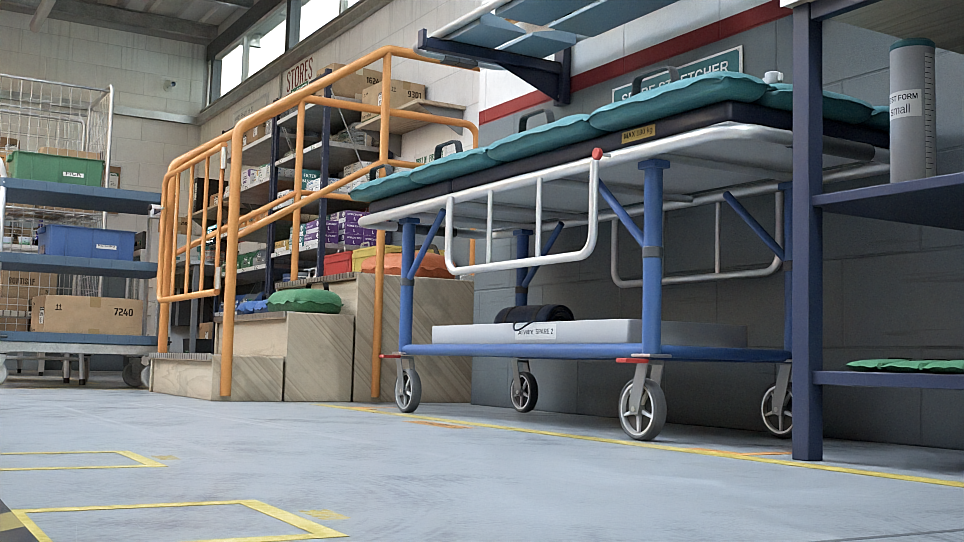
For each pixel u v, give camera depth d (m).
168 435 2.138
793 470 1.744
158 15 10.257
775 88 2.194
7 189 4.733
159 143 10.446
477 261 4.232
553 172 2.622
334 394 4.095
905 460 2.014
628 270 3.390
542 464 1.729
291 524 1.026
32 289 5.800
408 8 6.601
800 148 1.996
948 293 2.384
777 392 2.584
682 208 3.184
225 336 3.874
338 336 4.118
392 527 1.028
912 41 1.972
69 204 5.157
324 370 4.080
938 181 1.744
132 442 1.943
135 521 1.022
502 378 4.008
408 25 6.585
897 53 1.990
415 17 6.505
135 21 10.179
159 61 10.495
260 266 7.248
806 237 1.969
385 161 4.242
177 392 4.300
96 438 2.013
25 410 2.909
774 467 1.790
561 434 2.495
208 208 9.080
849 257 2.631
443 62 3.815
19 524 0.981
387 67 4.274
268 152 7.801
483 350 2.964
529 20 3.295
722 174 2.694
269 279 7.067
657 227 2.365
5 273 5.733
